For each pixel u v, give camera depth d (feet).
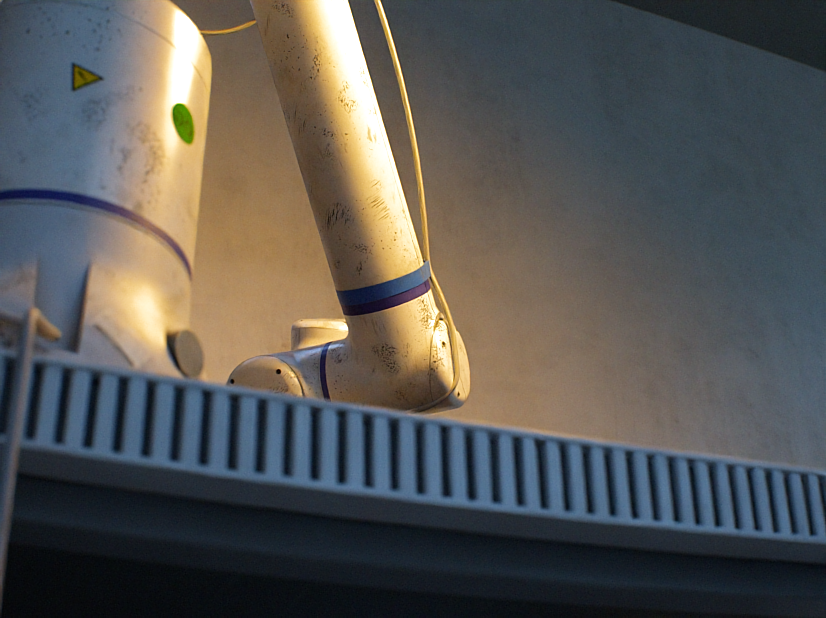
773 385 8.723
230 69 8.241
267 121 8.135
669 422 8.167
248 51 8.385
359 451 1.747
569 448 1.888
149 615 2.459
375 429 1.776
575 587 1.943
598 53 9.825
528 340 8.052
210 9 8.451
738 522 1.951
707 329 8.738
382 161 4.025
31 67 2.130
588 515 1.834
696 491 1.949
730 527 1.928
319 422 1.755
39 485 1.674
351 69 3.949
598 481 1.876
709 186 9.532
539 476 1.852
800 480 2.035
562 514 1.818
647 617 2.545
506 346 7.957
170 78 2.254
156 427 1.647
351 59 3.952
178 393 1.697
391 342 4.086
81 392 1.630
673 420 8.189
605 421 7.962
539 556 1.923
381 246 4.027
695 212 9.312
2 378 1.598
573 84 9.506
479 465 1.811
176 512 1.734
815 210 9.931
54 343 1.846
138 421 1.641
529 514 1.798
